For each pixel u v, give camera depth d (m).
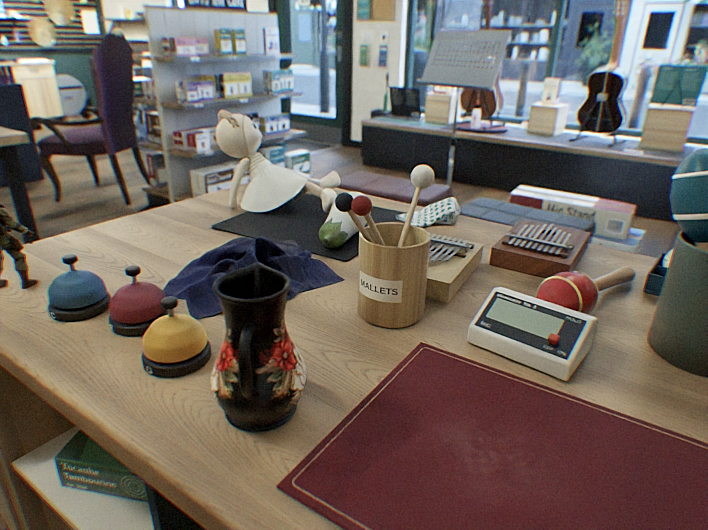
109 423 0.515
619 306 0.761
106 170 4.785
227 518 0.418
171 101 3.385
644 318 0.730
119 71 3.659
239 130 1.095
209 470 0.462
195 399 0.551
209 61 3.571
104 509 0.887
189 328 0.591
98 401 0.545
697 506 0.431
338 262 0.890
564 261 0.827
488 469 0.464
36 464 0.976
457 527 0.408
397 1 5.060
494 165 4.322
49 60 7.432
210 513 0.427
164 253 0.912
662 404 0.557
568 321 0.616
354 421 0.518
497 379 0.586
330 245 0.918
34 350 0.630
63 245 0.938
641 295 0.795
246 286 0.509
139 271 0.664
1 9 6.696
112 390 0.562
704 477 0.460
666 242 3.333
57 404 0.570
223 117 1.103
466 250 0.851
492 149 4.286
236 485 0.447
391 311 0.678
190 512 0.451
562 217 2.287
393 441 0.494
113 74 3.599
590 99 4.003
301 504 0.430
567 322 0.615
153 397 0.553
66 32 7.504
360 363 0.617
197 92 3.318
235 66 3.782
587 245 0.985
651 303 0.772
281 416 0.506
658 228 3.579
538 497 0.437
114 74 3.609
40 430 1.011
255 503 0.431
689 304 0.590
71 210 3.707
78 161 5.093
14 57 7.067
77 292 0.686
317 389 0.570
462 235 1.022
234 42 3.534
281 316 0.483
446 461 0.472
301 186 1.114
